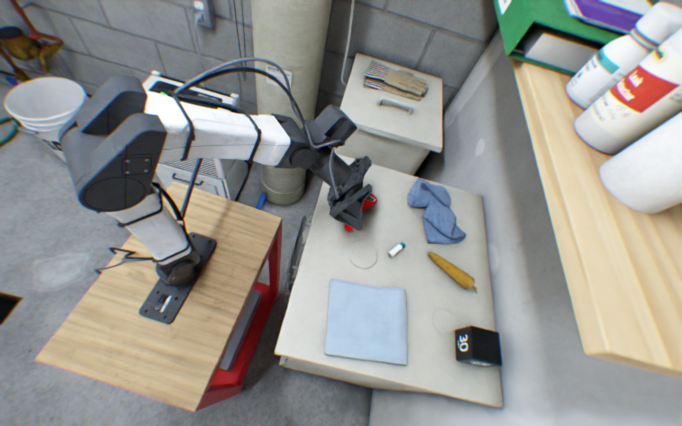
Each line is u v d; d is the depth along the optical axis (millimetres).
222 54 1343
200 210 722
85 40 1428
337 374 969
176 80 1273
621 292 208
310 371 1167
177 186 744
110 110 296
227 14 1187
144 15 1261
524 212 652
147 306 583
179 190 739
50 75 1674
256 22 895
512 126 789
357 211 574
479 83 1074
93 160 281
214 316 605
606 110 274
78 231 1436
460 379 571
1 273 1283
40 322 1219
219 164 1294
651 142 238
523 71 362
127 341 555
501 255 690
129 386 521
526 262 606
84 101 1418
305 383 1287
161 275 564
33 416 1071
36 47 1480
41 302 1256
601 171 275
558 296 510
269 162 440
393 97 1088
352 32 1149
